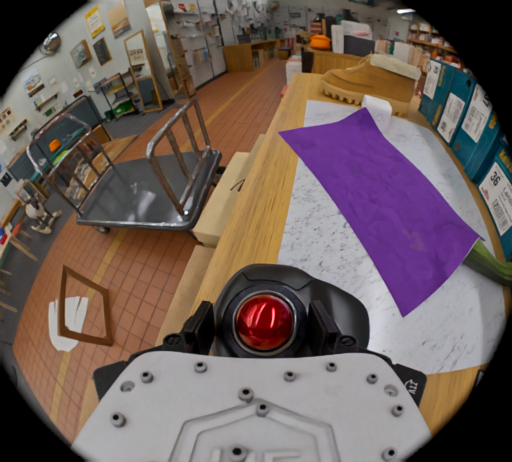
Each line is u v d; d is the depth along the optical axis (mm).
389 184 215
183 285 382
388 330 126
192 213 923
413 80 249
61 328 549
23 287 1154
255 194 234
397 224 180
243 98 2562
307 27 6341
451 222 147
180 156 812
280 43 6525
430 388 82
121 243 1264
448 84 193
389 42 3408
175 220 914
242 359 58
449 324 108
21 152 1882
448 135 254
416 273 144
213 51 3299
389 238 173
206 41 2892
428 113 321
